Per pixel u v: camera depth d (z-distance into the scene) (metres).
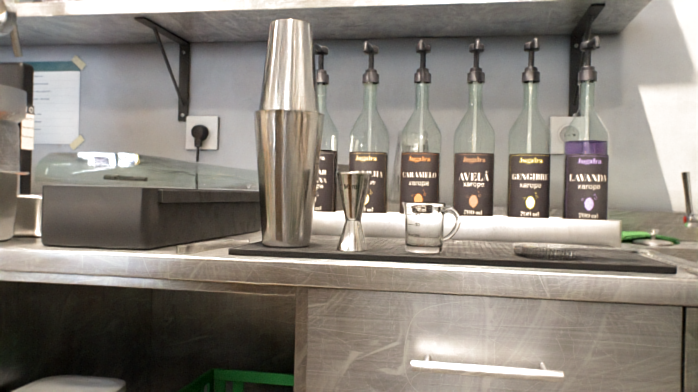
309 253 0.736
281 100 0.768
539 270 0.671
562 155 1.328
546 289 0.660
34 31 1.407
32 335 1.016
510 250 0.822
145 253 0.750
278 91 0.770
